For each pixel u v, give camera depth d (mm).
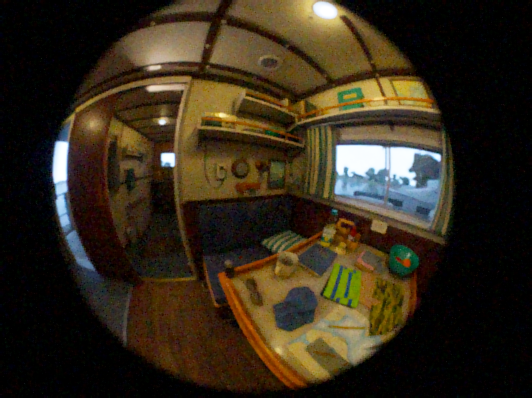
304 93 822
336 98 603
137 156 1473
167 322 329
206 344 261
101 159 332
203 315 538
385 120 305
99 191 335
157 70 350
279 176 1163
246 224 962
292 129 1131
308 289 292
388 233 357
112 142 685
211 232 835
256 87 816
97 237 318
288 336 136
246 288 341
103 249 350
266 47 350
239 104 703
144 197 1832
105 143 331
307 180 914
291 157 1196
